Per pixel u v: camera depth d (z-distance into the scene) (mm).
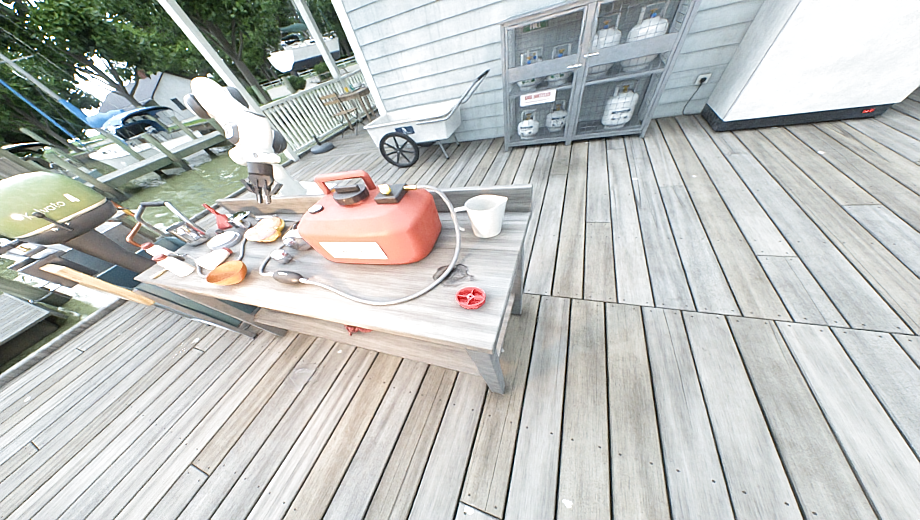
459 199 784
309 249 879
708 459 812
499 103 2955
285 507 970
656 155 2147
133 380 1628
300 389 1316
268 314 1426
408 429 1068
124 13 35696
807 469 752
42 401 1677
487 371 716
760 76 1805
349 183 3289
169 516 1036
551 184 2189
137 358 1772
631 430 905
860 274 1118
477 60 2653
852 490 708
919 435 752
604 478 833
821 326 1002
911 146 1577
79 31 17316
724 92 2136
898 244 1165
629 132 2411
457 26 2466
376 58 2900
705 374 975
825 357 930
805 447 784
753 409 874
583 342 1164
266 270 844
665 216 1617
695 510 744
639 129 2365
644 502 777
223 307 1280
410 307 588
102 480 1205
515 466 906
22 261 1059
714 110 2240
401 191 605
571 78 2377
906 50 1549
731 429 850
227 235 1054
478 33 2472
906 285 1038
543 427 970
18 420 1603
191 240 1064
